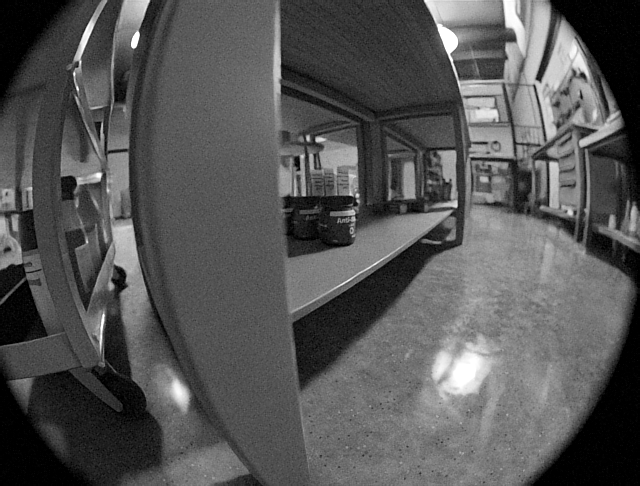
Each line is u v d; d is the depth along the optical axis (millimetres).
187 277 58
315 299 209
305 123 1571
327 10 390
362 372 336
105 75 364
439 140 1891
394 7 340
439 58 551
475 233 1354
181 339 57
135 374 280
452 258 884
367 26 452
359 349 402
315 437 212
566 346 187
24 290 135
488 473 74
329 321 515
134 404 179
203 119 55
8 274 157
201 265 61
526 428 102
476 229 1496
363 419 235
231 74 58
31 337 113
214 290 65
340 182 561
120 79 2870
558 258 630
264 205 76
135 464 103
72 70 86
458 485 82
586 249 613
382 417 233
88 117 237
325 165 9605
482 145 5037
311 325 502
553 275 496
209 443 185
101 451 88
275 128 75
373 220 707
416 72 703
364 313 538
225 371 69
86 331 145
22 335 92
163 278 53
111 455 93
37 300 109
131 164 425
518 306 409
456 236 1102
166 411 221
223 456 168
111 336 371
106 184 639
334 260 323
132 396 180
